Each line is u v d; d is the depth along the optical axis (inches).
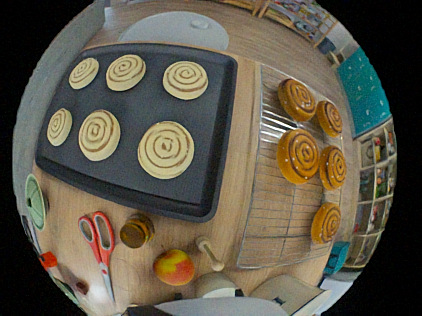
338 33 44.90
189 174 10.47
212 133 11.34
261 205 11.03
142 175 10.01
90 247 8.56
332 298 21.26
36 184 6.34
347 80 58.20
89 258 8.30
